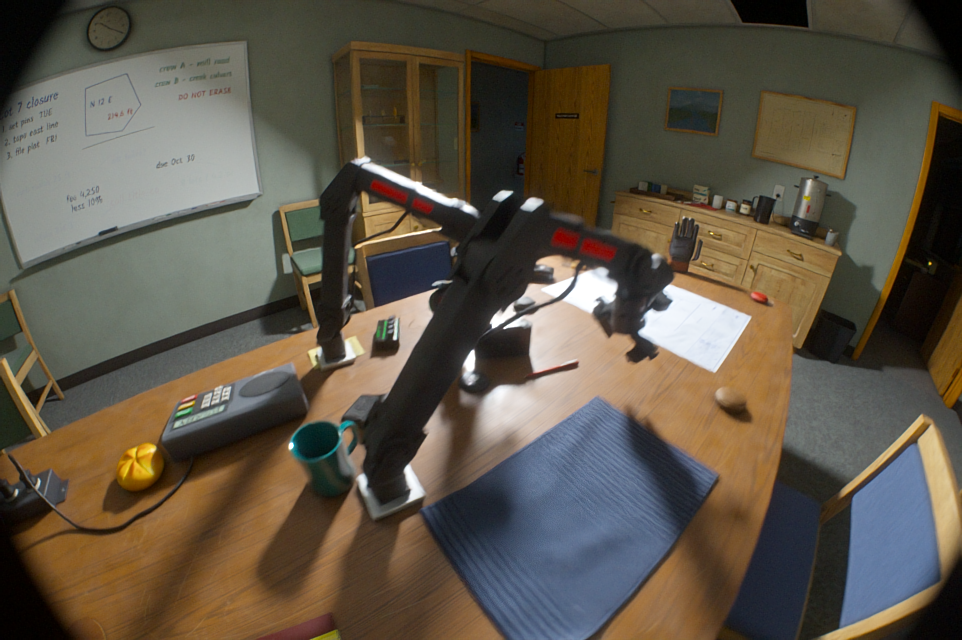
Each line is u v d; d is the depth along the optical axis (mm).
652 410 640
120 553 287
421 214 618
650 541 400
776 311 1049
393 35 2200
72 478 357
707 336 892
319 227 2406
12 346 1046
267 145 1987
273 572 341
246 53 1598
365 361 775
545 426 610
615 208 2841
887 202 1479
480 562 386
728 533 392
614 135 3055
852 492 533
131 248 1579
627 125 2914
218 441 503
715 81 2161
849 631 262
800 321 1929
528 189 3969
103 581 239
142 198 1524
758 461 501
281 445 538
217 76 1549
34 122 817
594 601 334
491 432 597
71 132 1032
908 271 2209
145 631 212
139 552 302
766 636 386
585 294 1123
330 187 558
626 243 462
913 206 1319
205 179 1778
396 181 585
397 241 1351
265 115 1888
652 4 1864
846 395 1604
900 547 286
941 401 1363
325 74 2029
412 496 462
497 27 2737
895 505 362
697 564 360
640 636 289
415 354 405
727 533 393
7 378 470
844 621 296
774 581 477
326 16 1819
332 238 619
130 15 980
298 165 2196
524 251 355
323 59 1966
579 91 2977
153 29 1130
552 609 329
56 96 865
